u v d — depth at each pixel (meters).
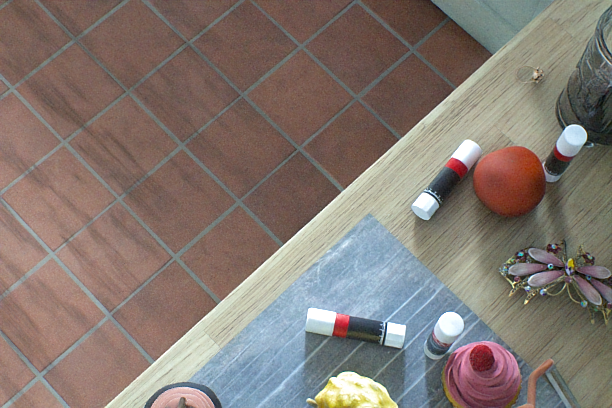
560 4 1.036
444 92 2.018
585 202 0.959
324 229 0.940
